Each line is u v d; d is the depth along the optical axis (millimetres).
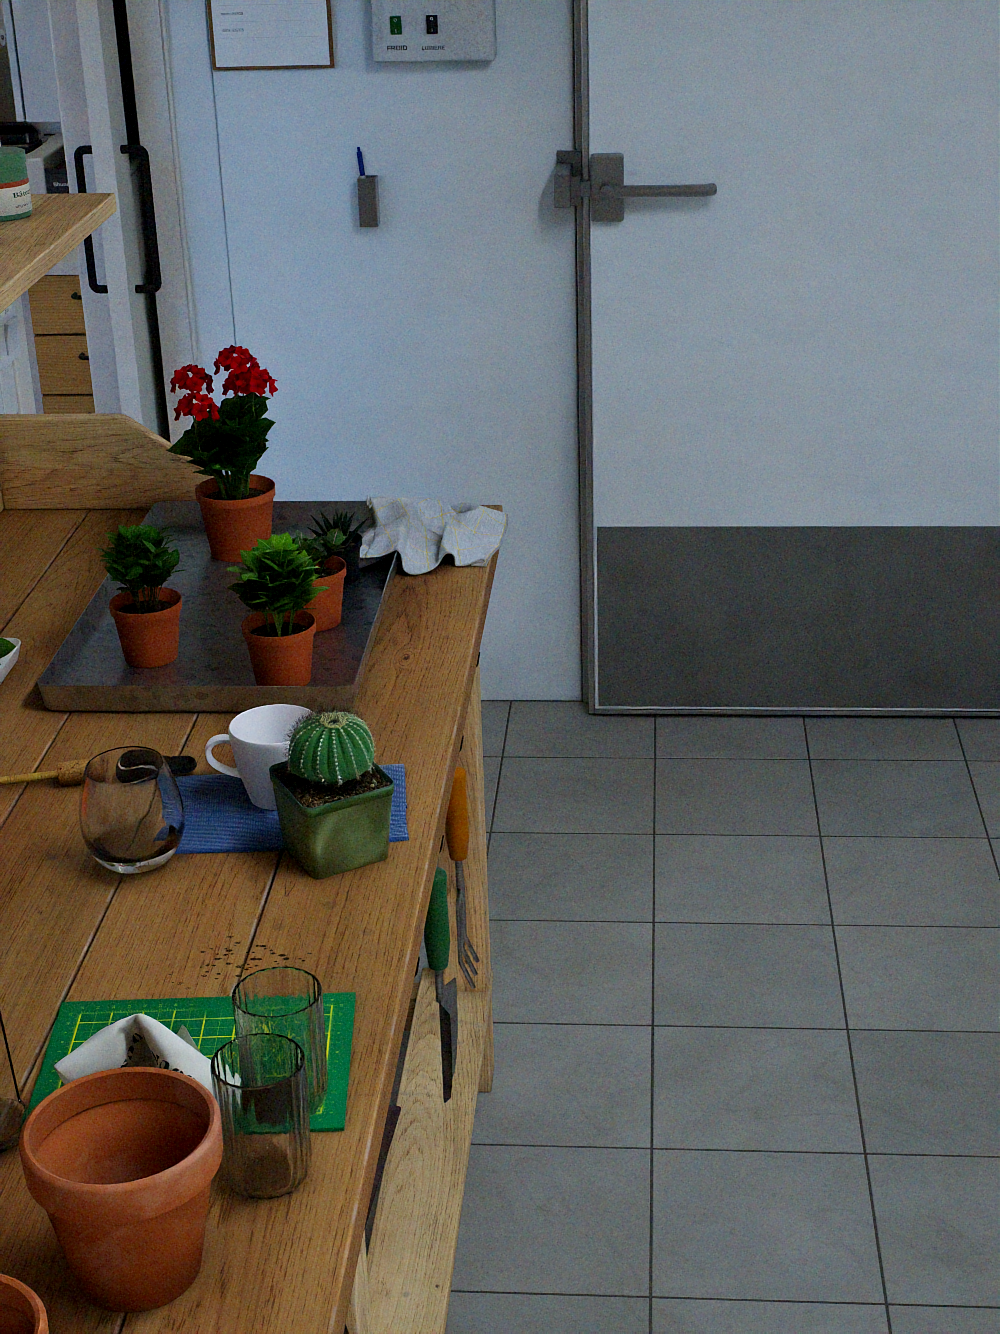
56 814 1940
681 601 3986
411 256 3820
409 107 3704
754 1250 2666
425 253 3816
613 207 3641
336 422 3972
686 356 3778
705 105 3582
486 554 2516
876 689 4034
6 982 1679
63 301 4624
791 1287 2601
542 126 3700
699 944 3339
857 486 3860
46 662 2263
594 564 3969
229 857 1855
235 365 2406
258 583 2133
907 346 3738
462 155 3733
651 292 3731
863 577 3935
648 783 3854
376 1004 1633
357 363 3918
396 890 1793
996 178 3597
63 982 1676
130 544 2210
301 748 1787
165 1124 1364
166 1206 1267
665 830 3688
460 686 2173
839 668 4021
